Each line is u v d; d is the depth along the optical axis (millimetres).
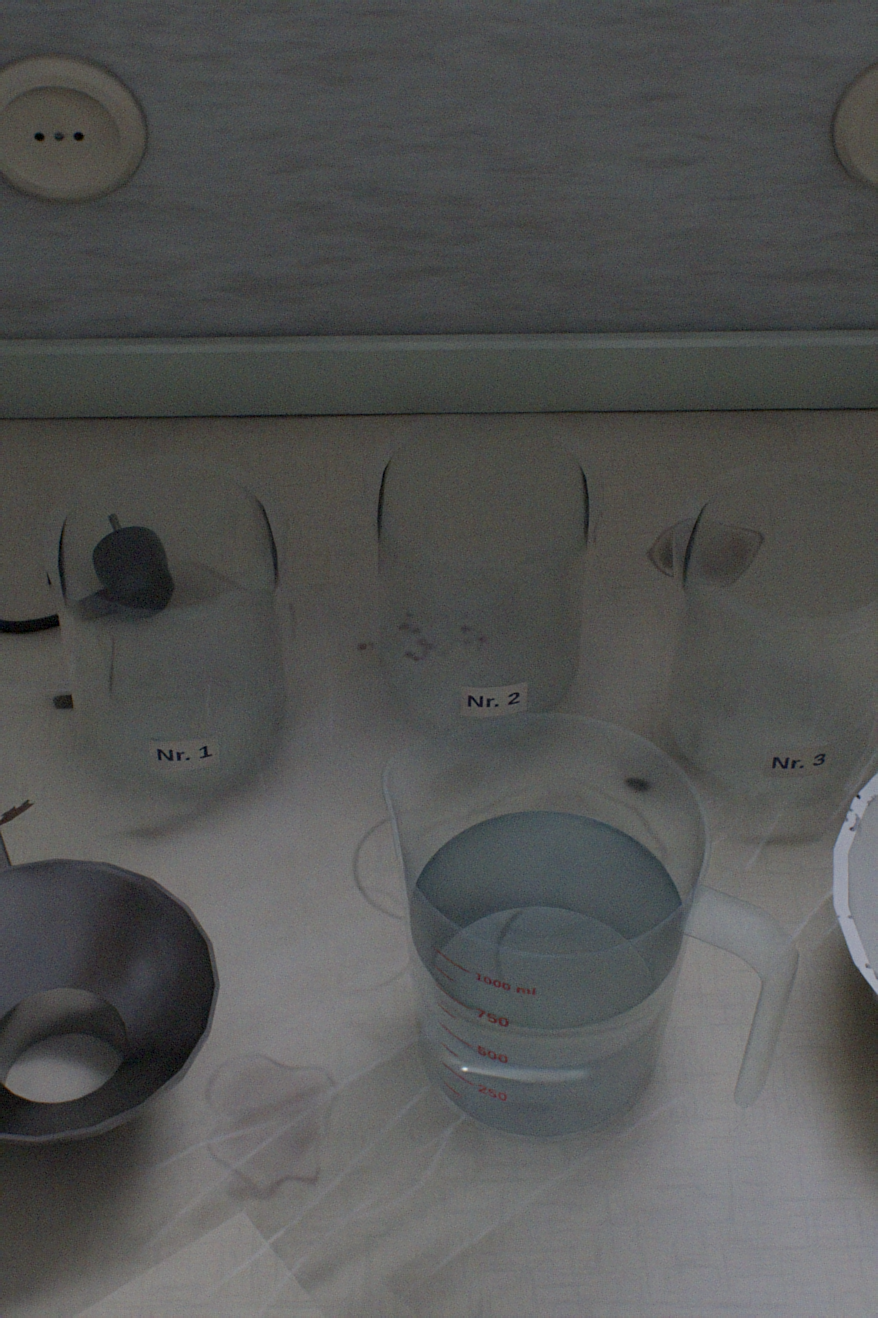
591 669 1120
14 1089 955
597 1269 900
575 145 1136
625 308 1212
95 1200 920
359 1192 923
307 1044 971
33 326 1212
